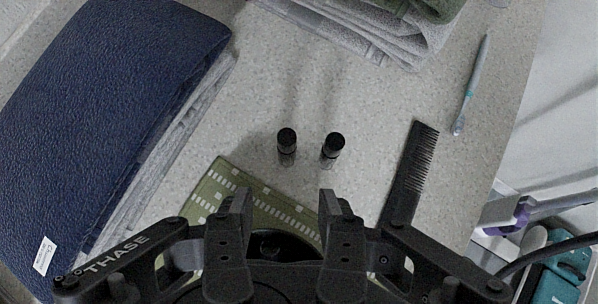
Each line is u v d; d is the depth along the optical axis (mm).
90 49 295
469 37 447
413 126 398
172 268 119
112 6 314
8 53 304
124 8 315
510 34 457
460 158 400
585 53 570
